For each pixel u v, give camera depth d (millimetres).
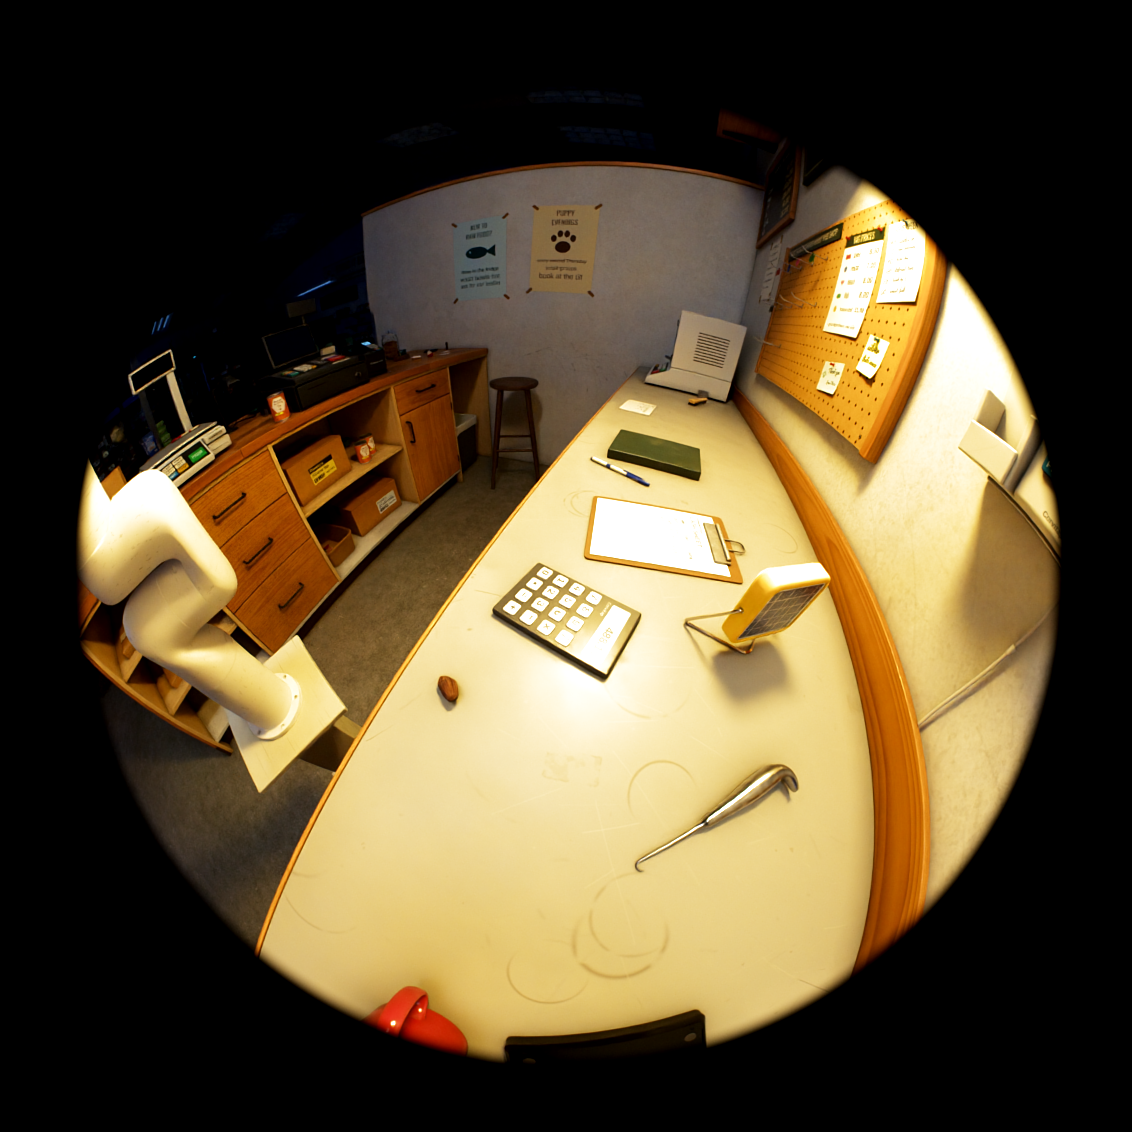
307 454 1042
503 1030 70
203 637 235
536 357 1879
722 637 343
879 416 304
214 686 238
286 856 573
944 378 176
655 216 1041
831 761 233
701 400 1116
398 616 1366
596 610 347
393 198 2788
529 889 167
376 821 186
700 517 510
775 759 241
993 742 84
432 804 205
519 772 233
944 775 126
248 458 728
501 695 281
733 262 1105
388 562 1606
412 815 196
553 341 1771
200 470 592
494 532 1839
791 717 272
